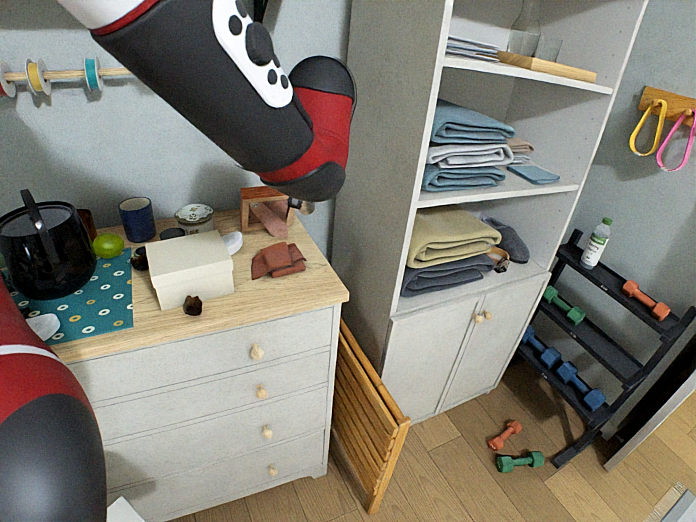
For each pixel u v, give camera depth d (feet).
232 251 2.852
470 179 3.075
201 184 3.282
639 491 4.258
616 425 4.803
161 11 0.602
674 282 3.880
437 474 4.439
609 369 3.925
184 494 3.270
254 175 3.473
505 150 3.100
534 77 2.581
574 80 2.781
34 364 0.781
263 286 2.602
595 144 3.371
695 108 3.301
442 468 4.513
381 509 4.010
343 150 1.418
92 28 0.615
